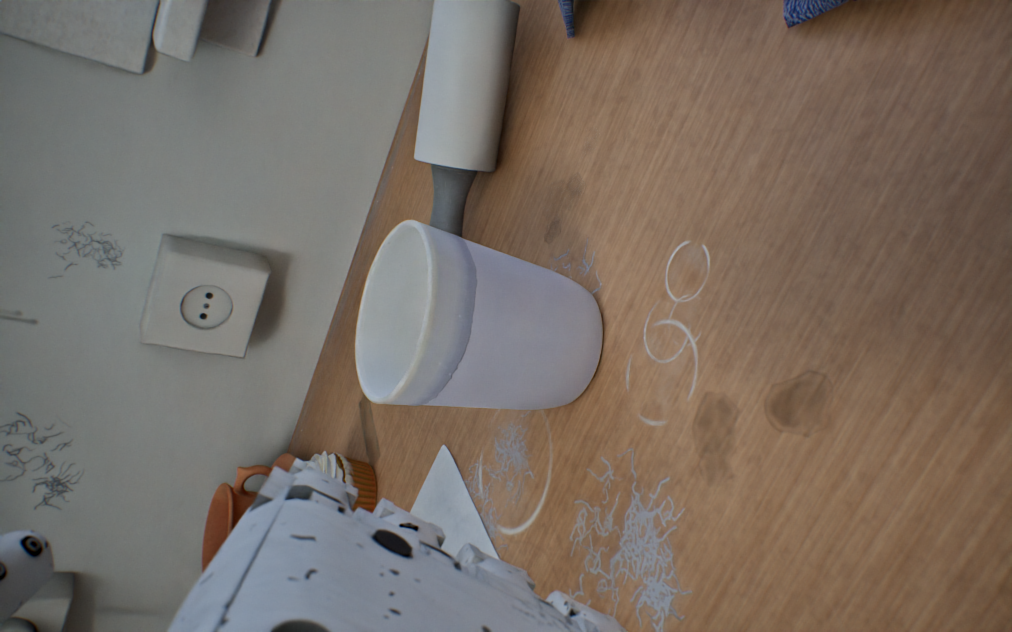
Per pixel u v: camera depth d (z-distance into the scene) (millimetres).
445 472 530
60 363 702
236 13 625
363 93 697
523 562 440
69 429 731
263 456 819
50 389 709
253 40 638
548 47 515
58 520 766
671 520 352
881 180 293
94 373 717
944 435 257
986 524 242
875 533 271
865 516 275
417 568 110
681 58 401
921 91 285
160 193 672
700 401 349
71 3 583
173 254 663
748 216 345
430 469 544
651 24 426
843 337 295
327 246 746
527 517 444
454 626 96
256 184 698
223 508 756
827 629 280
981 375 251
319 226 735
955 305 262
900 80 293
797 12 330
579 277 442
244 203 701
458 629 96
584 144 460
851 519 280
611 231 425
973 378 253
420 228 375
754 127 351
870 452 278
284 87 671
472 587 114
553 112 495
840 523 283
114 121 636
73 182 644
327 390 752
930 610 251
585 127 463
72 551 786
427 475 546
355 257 750
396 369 420
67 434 733
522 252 498
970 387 253
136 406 745
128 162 652
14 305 668
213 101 656
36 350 690
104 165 647
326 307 773
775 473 310
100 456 754
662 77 411
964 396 254
